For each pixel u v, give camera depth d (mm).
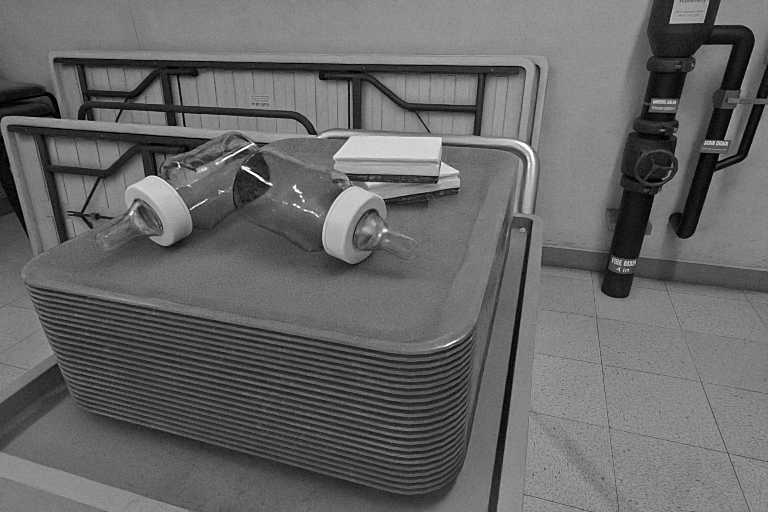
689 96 1886
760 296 2095
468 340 296
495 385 455
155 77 2393
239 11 2278
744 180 1957
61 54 2506
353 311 346
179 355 346
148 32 2471
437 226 475
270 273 397
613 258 2048
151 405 380
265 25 2269
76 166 1988
